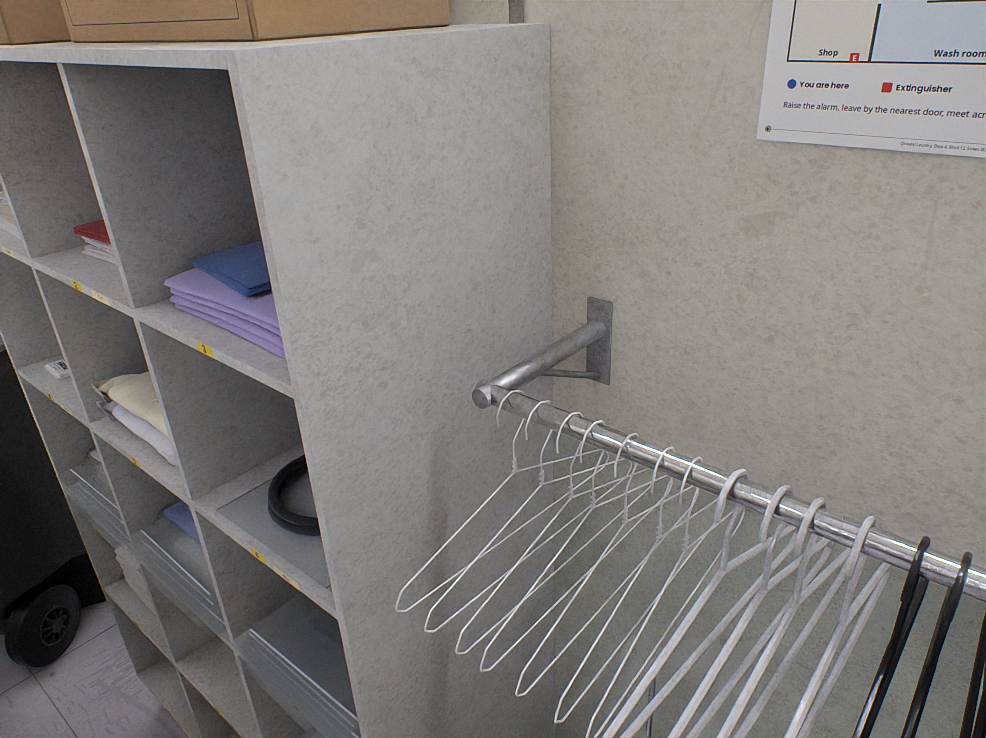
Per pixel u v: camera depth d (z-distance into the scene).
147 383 1.285
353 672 0.945
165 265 0.996
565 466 1.176
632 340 0.989
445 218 0.841
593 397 1.077
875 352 0.778
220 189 1.027
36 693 2.186
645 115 0.851
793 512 0.630
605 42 0.849
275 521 1.062
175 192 0.979
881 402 0.794
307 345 0.738
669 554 1.096
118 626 1.957
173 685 2.003
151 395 1.244
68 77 0.846
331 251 0.729
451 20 0.986
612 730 0.632
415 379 0.878
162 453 1.199
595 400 1.077
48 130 1.179
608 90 0.870
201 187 1.005
